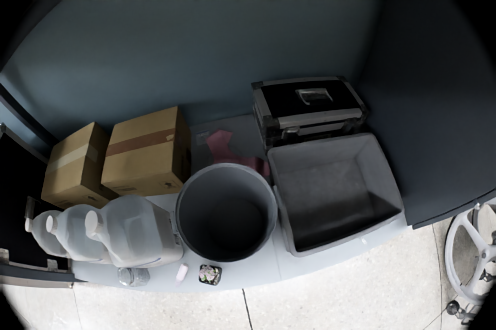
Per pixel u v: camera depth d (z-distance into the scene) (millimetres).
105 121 620
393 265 543
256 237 534
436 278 444
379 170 482
